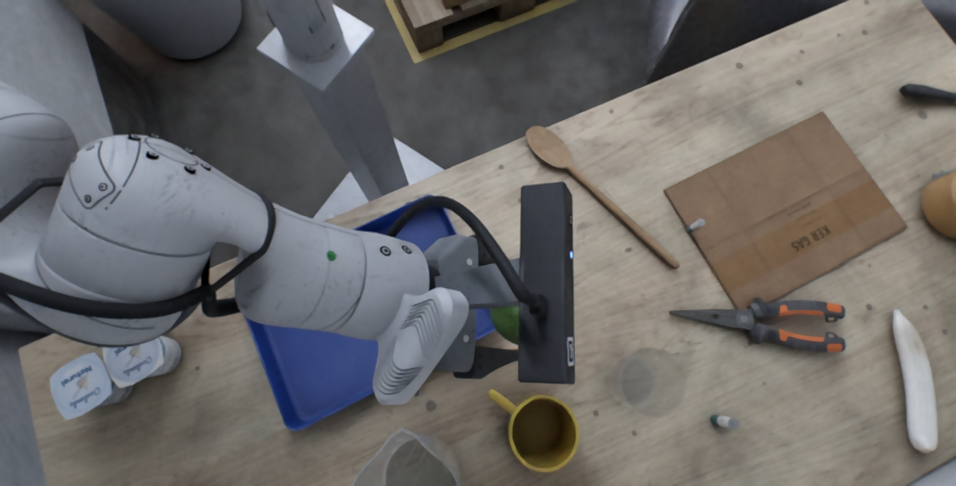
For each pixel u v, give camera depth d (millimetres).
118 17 1560
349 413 670
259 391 676
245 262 265
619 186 762
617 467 658
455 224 742
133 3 1479
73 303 224
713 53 1295
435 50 1853
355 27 840
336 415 670
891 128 796
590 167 770
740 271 726
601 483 653
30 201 256
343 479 649
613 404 679
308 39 764
